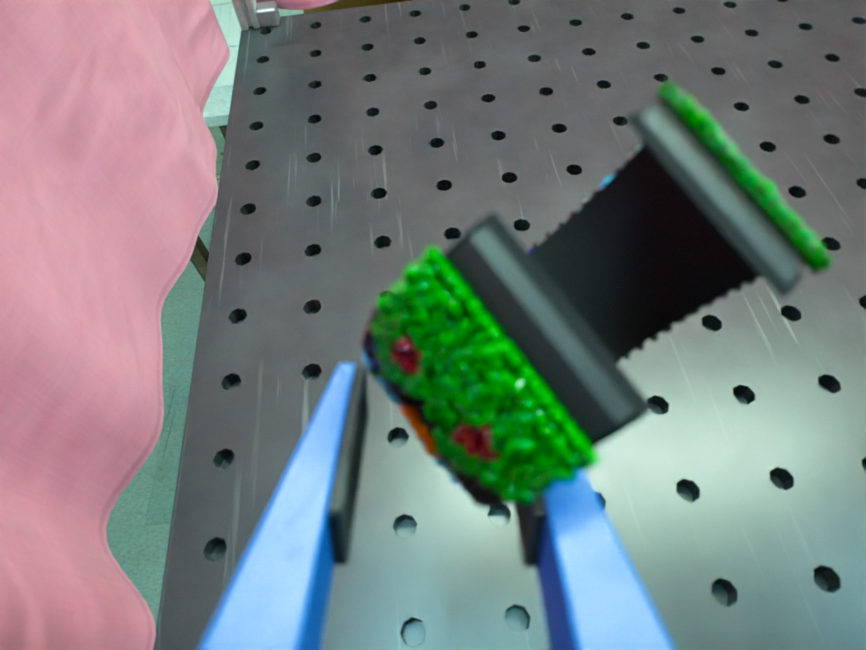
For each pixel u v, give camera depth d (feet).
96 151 1.039
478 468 0.243
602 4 1.872
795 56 1.660
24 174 0.866
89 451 0.956
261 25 1.911
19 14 0.852
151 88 1.182
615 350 0.395
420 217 1.401
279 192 1.480
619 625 0.199
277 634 0.195
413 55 1.778
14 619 0.646
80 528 0.951
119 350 1.032
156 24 1.293
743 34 1.734
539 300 0.220
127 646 0.852
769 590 0.911
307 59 1.802
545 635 0.896
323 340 1.222
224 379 1.190
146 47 1.188
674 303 0.370
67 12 0.953
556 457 0.217
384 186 1.468
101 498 1.016
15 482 0.825
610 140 1.511
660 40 1.743
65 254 0.927
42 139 0.928
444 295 0.223
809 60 1.646
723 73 1.655
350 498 0.271
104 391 0.955
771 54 1.672
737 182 0.253
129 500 3.647
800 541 0.947
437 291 0.226
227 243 1.393
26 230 0.835
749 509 0.980
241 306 1.285
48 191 0.927
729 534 0.960
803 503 0.980
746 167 0.242
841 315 1.178
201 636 0.925
